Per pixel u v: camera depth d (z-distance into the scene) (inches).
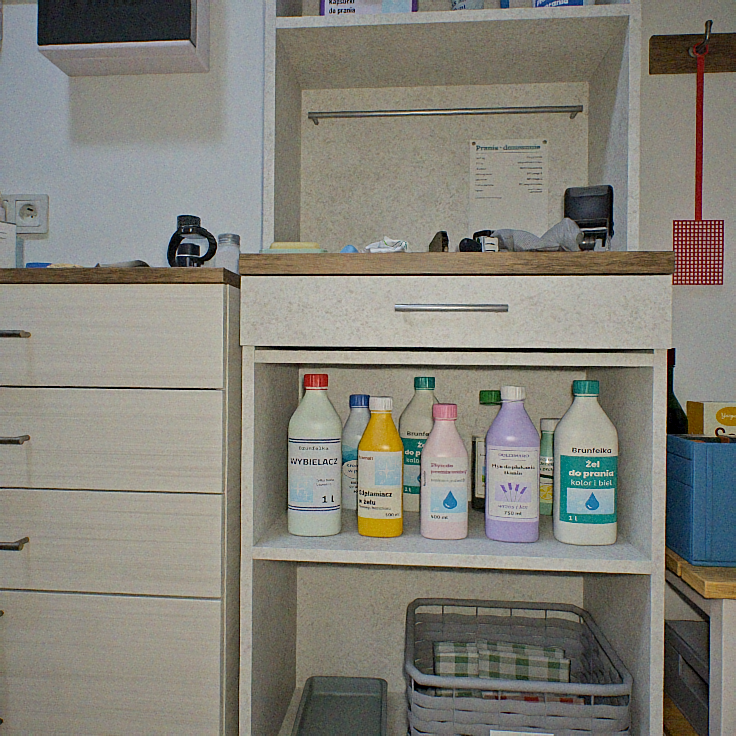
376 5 40.33
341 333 33.00
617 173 38.55
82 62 46.50
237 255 42.18
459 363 33.21
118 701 34.06
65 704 34.33
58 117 49.13
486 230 42.77
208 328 33.58
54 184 49.17
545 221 45.48
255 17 47.75
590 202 33.91
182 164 48.27
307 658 47.19
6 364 34.58
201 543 33.64
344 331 32.98
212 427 33.57
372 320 32.85
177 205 48.31
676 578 36.36
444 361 33.28
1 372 34.61
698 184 43.53
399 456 36.29
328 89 46.96
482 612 46.05
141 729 33.95
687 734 36.83
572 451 35.01
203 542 33.63
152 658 33.89
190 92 48.20
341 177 46.89
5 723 34.63
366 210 46.73
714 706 31.23
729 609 30.43
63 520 34.31
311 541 35.33
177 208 48.31
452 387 46.21
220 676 33.68
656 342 31.61
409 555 33.46
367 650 46.80
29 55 49.33
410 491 42.32
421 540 35.74
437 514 35.77
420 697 34.40
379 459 36.10
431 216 46.31
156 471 33.85
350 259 32.91
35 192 49.31
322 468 36.14
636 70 36.57
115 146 48.73
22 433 34.51
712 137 44.87
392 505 36.11
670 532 34.98
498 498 35.57
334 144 46.93
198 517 33.65
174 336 33.75
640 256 31.63
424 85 46.16
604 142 41.31
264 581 36.99
